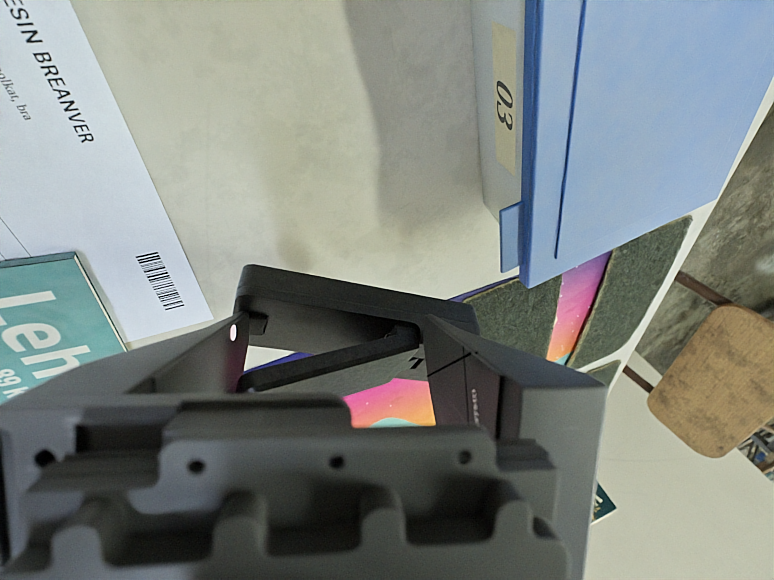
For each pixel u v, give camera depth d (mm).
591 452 90
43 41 128
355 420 354
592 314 380
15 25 124
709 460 1116
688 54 153
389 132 195
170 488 60
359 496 64
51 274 170
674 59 151
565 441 88
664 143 180
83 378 79
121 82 143
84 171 156
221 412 71
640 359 1356
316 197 202
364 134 191
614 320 404
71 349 197
